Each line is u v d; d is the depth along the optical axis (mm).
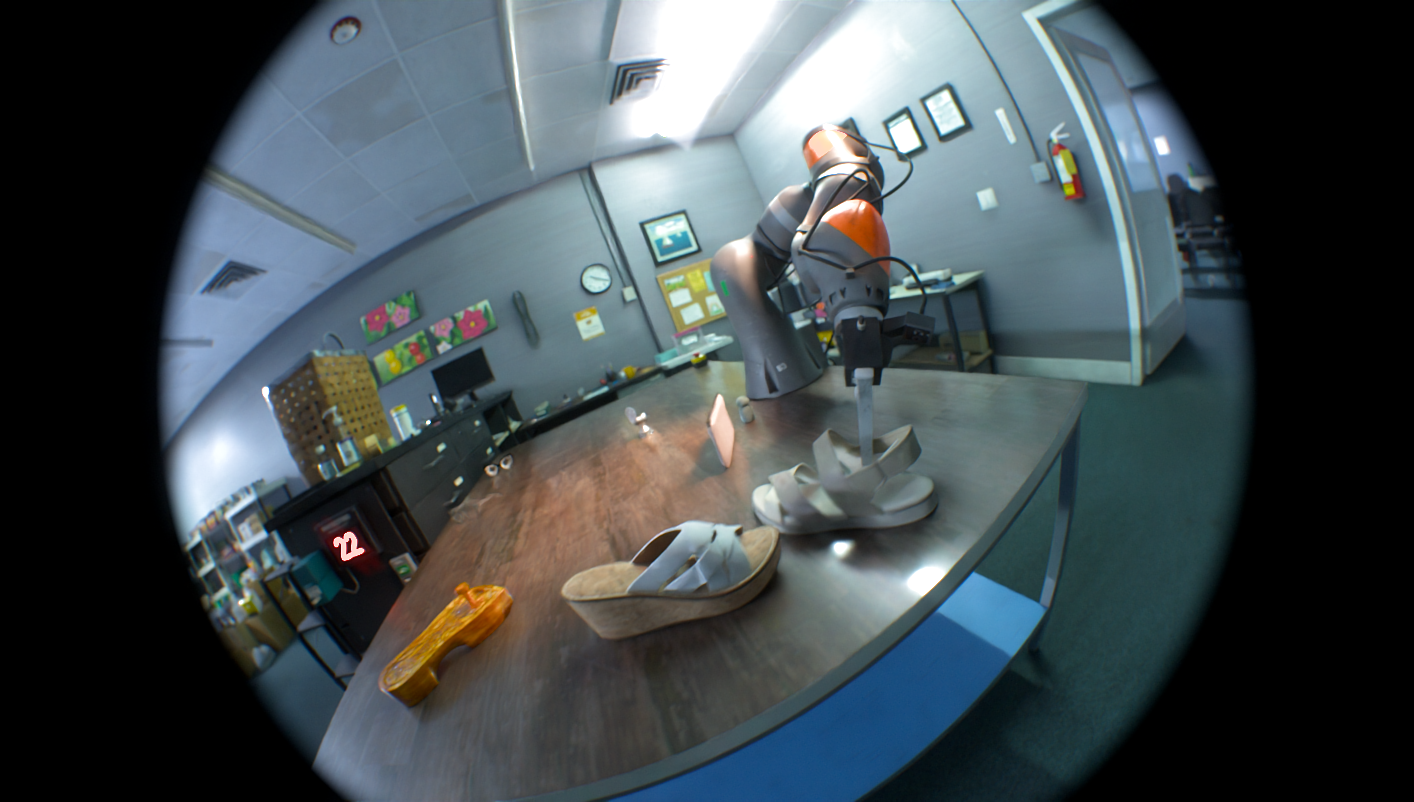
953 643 588
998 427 440
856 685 609
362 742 176
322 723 652
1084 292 1324
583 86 1950
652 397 1712
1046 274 1521
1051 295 1540
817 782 415
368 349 2645
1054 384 451
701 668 284
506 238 3051
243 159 579
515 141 2243
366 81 883
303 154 952
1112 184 897
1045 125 1082
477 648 373
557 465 1173
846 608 295
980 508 326
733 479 647
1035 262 1559
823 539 406
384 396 2742
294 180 1047
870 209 493
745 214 3760
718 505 579
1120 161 860
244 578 1546
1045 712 391
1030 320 1742
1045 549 831
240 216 835
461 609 416
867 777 387
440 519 1057
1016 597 594
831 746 486
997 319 1979
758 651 285
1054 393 431
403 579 827
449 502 1140
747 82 2585
